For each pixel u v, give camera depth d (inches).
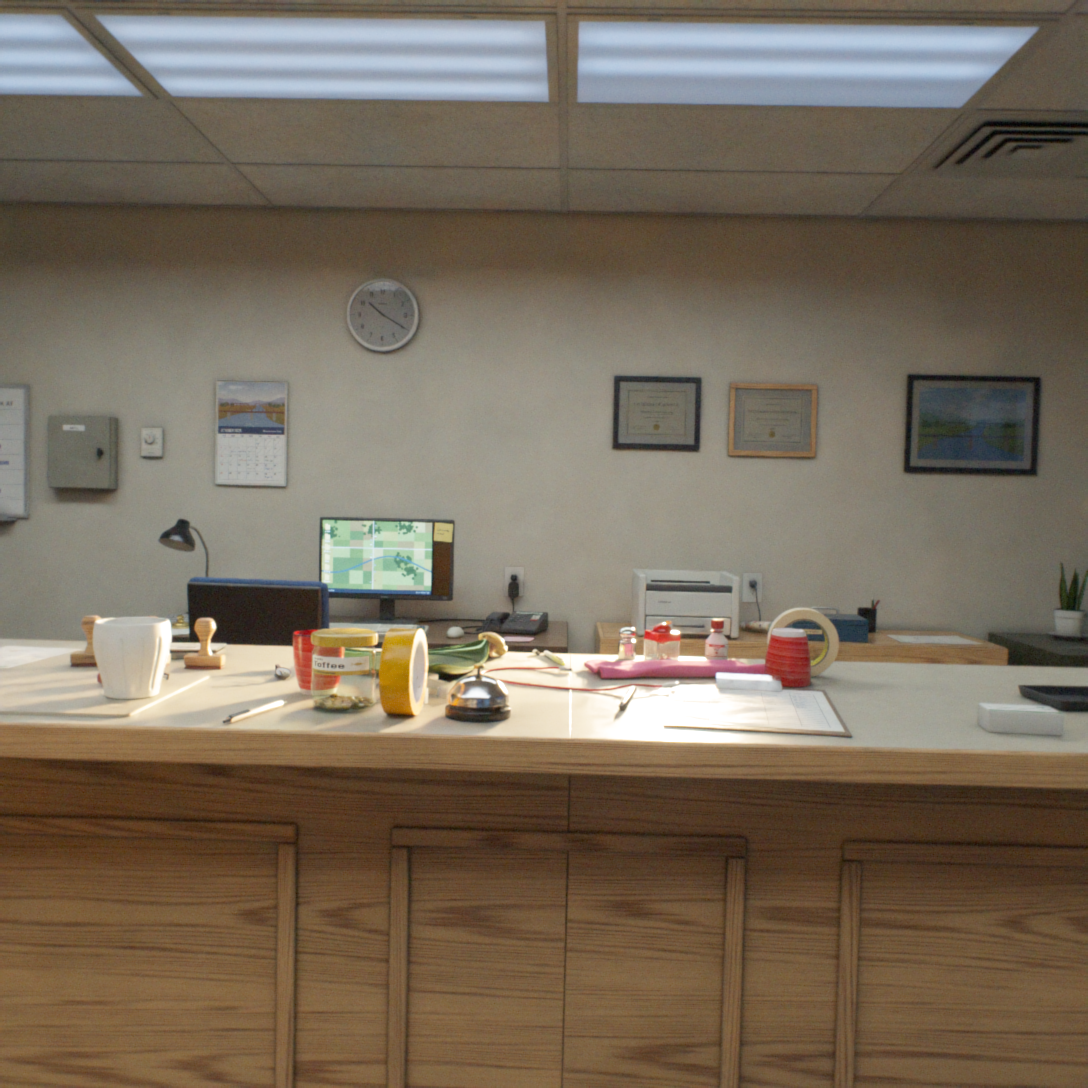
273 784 52.30
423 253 170.52
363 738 48.18
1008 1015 51.89
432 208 169.38
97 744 48.50
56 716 50.26
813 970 52.04
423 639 53.57
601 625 167.10
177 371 172.32
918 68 110.67
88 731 48.48
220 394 171.92
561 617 172.51
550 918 52.25
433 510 172.27
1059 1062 51.93
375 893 52.41
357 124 132.02
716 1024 52.27
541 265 170.14
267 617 115.04
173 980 52.86
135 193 164.84
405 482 172.18
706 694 59.45
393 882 52.05
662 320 170.04
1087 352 168.61
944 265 168.57
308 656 56.56
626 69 112.67
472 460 171.76
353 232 170.65
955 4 97.18
